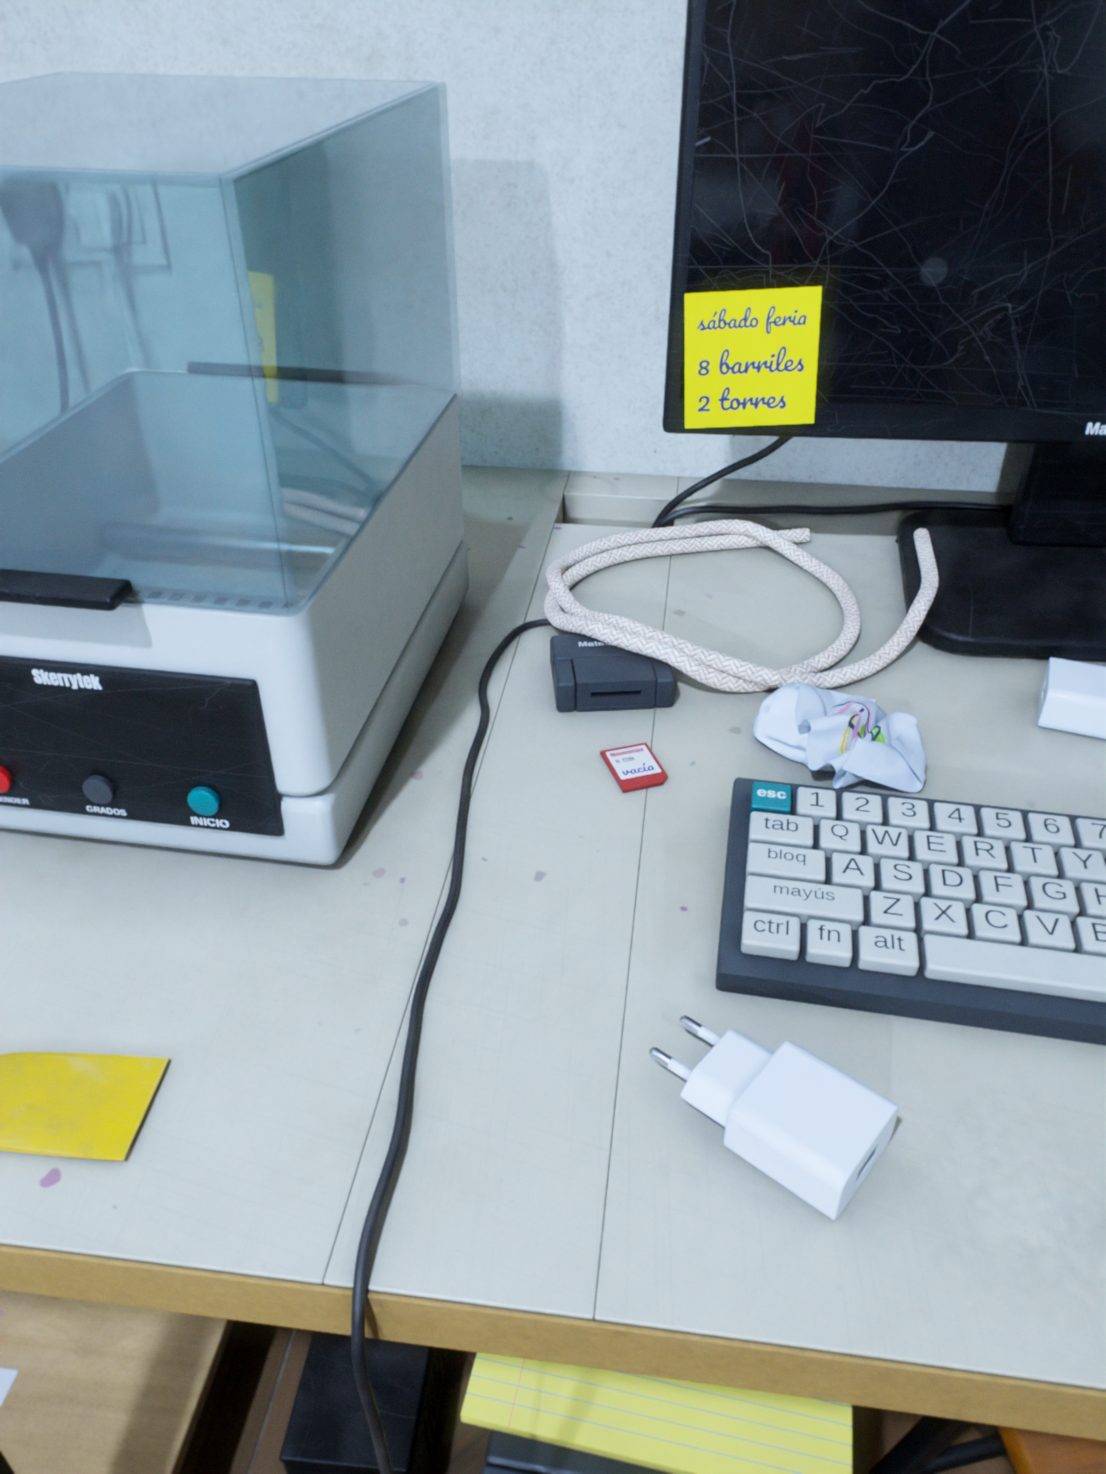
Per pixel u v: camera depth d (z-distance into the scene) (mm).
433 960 427
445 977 424
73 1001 414
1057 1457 555
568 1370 636
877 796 477
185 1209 347
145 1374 898
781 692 537
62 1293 349
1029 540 689
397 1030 403
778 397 607
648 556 707
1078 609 628
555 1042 399
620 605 659
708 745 546
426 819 500
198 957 432
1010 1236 341
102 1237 340
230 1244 338
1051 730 556
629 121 693
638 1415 617
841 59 528
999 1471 972
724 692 584
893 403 605
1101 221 554
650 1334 318
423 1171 358
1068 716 547
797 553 695
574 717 565
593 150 705
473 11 670
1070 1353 313
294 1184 354
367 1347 917
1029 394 598
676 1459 600
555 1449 611
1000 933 417
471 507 772
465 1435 992
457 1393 1021
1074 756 539
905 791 517
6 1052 396
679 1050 396
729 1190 352
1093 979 400
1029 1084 385
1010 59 523
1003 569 667
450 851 482
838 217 561
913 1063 392
